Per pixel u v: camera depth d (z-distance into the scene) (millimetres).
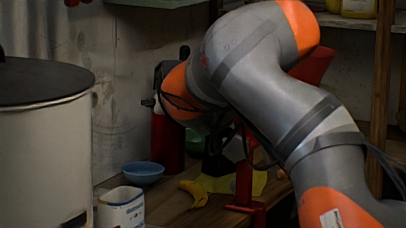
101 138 2303
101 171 2324
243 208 2121
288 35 1517
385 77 2541
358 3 2590
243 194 2129
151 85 2502
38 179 1420
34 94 1401
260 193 2253
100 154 2309
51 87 1439
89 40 2194
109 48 2281
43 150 1415
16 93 1395
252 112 1494
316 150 1425
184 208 2146
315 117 1443
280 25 1515
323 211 1374
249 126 1563
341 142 1426
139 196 1750
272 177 2385
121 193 1797
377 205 1376
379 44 2529
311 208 1397
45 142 1415
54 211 1455
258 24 1507
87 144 1518
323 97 1471
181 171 2386
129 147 2437
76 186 1492
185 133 2381
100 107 2199
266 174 2401
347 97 2991
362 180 1401
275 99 1465
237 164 2120
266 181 2345
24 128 1387
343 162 1408
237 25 1508
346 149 1423
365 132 2836
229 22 1516
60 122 1431
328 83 3012
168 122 2334
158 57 2517
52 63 1589
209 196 2231
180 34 2617
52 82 1460
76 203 1499
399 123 2697
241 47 1490
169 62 2131
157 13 2479
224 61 1489
